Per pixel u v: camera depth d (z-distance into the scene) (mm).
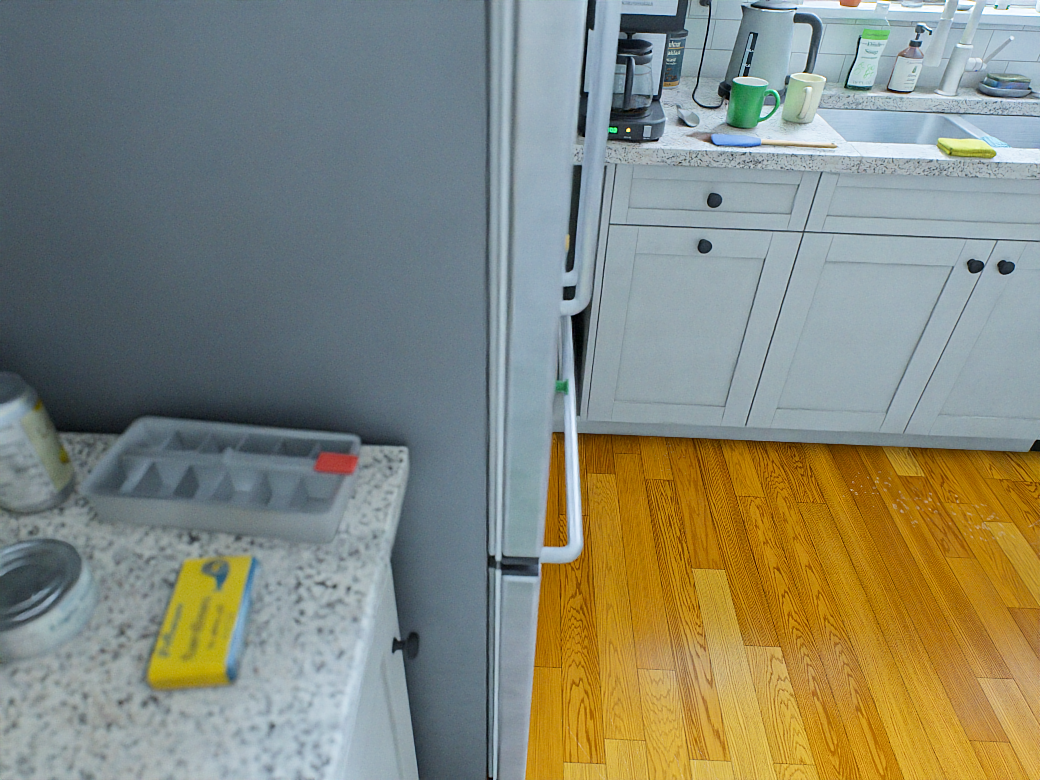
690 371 1893
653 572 1720
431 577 865
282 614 553
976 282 1697
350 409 702
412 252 593
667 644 1563
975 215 1598
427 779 1213
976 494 1969
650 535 1814
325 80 510
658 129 1496
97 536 610
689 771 1345
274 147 541
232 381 685
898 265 1680
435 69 503
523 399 687
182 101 522
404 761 1001
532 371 666
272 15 485
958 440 2100
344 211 572
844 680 1506
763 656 1546
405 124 527
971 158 1488
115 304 634
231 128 534
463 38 490
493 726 1118
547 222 572
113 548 600
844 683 1500
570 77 504
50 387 697
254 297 625
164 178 560
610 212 1619
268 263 604
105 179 562
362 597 568
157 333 653
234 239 591
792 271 1692
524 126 526
